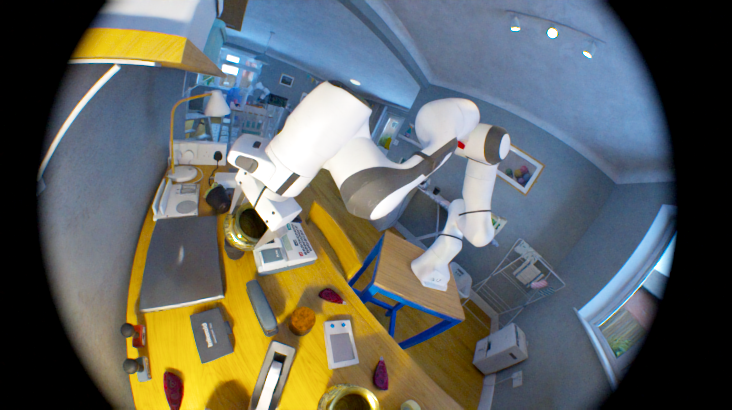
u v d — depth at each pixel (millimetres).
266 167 186
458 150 406
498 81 1068
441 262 588
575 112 573
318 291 436
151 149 330
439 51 1195
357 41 1702
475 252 1707
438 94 1884
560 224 989
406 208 2401
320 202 2241
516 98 1090
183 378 104
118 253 143
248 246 305
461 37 835
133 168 227
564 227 953
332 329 338
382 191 196
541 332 641
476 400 563
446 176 1952
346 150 227
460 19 656
